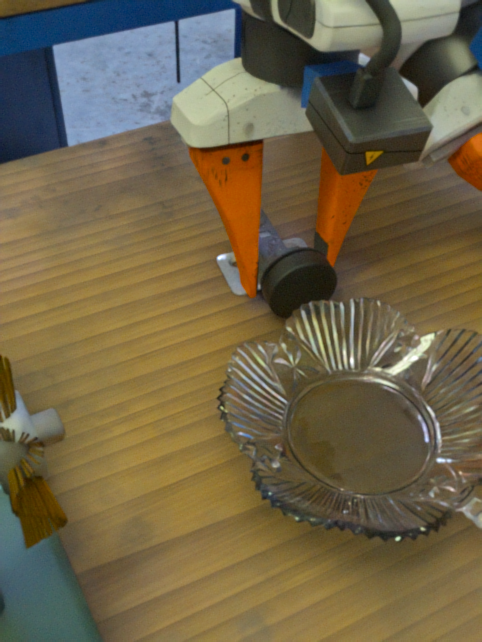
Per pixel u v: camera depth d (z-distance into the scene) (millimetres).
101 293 513
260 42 391
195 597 378
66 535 398
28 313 500
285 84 397
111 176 597
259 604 377
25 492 264
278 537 400
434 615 375
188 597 378
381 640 367
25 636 322
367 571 389
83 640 321
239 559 392
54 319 497
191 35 2587
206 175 424
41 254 537
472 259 545
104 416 448
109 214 567
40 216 563
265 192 589
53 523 270
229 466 428
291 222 566
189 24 2636
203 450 434
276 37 385
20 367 470
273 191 590
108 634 365
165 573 386
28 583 337
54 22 742
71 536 398
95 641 324
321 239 497
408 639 367
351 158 352
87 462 427
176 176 599
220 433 442
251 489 419
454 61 485
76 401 454
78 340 485
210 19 2664
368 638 367
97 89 2351
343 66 384
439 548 399
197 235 554
